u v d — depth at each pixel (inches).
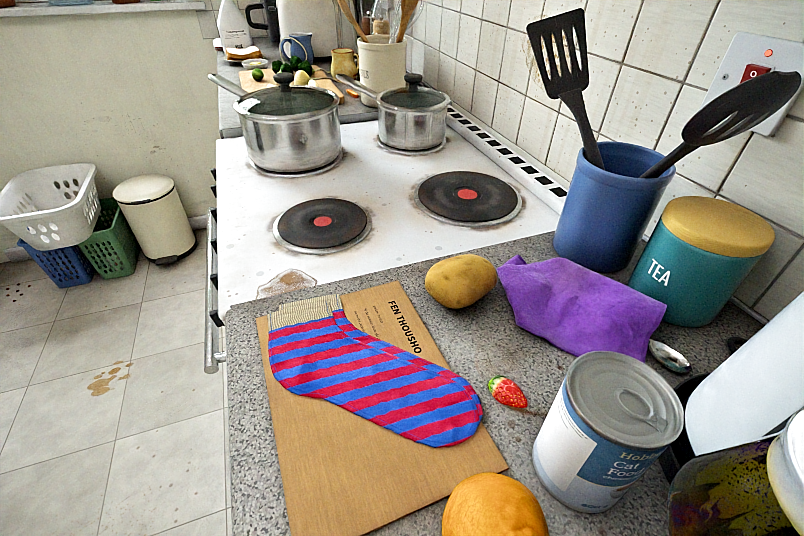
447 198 27.53
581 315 17.85
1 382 56.10
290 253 23.13
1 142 65.35
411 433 13.76
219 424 51.59
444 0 39.22
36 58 60.64
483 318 18.36
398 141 33.39
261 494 12.49
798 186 16.07
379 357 16.17
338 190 28.91
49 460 47.85
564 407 10.83
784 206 16.66
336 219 25.38
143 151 73.52
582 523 11.94
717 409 11.73
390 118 32.54
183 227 76.05
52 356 59.64
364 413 14.34
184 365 58.61
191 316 66.15
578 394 10.63
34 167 69.07
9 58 59.58
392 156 33.46
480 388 15.50
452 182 29.34
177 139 74.29
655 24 20.12
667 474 12.83
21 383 56.01
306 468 12.94
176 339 62.37
